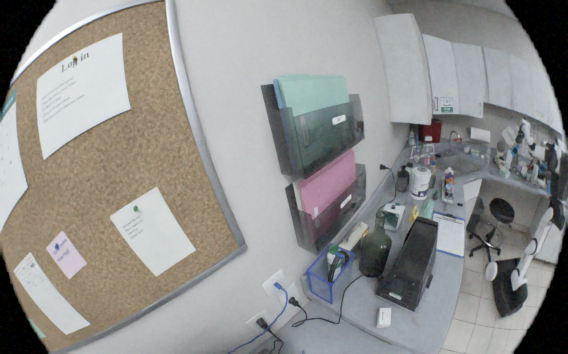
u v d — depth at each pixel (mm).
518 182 535
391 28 682
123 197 214
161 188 260
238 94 333
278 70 383
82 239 158
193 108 266
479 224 1287
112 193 200
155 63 201
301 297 675
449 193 751
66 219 134
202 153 295
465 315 607
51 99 77
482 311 495
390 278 445
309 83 408
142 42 170
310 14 405
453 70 882
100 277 179
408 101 877
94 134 162
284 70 394
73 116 124
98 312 158
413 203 932
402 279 406
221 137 331
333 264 515
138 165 226
